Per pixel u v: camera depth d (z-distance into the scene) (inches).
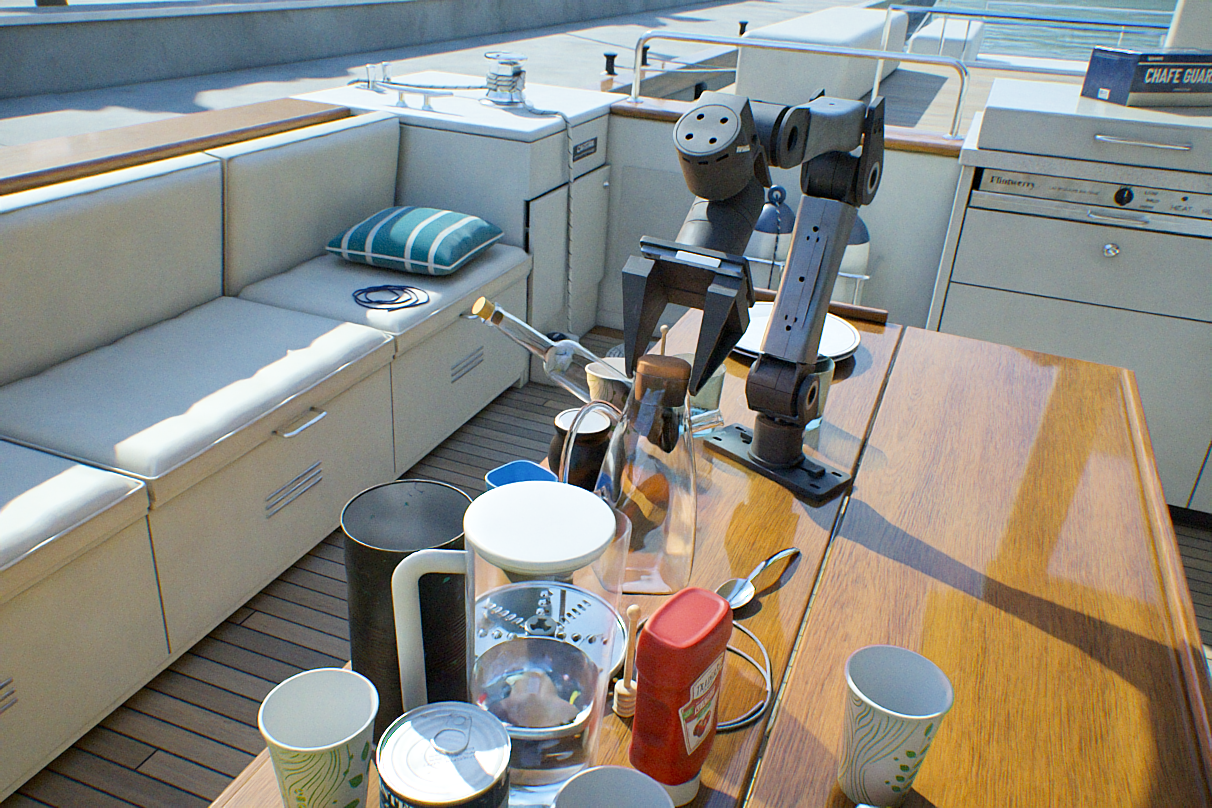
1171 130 86.50
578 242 127.85
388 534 31.53
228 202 91.93
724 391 57.28
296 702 28.06
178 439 68.52
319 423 82.98
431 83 135.86
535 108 122.81
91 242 77.65
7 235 70.65
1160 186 88.23
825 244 45.02
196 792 64.28
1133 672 37.24
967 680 36.03
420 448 100.66
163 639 70.84
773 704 34.22
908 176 119.56
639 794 25.52
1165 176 87.79
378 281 100.56
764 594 39.75
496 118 115.00
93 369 77.91
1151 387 95.73
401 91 117.83
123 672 67.86
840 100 42.77
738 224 34.57
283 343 85.20
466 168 114.19
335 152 103.42
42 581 59.81
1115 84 95.40
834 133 39.97
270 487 78.58
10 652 58.83
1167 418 96.31
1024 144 91.08
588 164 127.46
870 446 52.07
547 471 39.86
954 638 38.15
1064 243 93.53
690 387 33.77
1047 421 56.55
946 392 59.16
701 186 33.64
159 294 86.45
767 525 44.43
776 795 30.54
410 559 26.32
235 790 30.92
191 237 87.68
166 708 70.73
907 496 47.64
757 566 41.49
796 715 33.70
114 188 79.00
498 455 106.65
